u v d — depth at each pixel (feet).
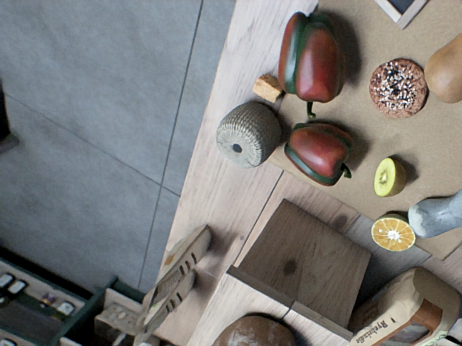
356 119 1.726
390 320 2.154
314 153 1.629
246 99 1.791
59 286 8.650
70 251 8.237
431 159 1.772
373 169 1.882
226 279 1.715
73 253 8.263
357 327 2.391
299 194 2.104
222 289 1.778
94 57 4.909
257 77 1.705
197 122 5.209
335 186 2.007
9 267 8.355
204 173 2.166
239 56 1.659
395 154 1.799
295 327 1.851
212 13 4.194
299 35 1.365
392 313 2.130
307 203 2.134
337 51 1.408
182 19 4.315
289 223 2.068
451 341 2.630
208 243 2.493
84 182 6.602
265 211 2.254
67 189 6.840
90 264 8.405
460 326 2.545
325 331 1.811
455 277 2.251
